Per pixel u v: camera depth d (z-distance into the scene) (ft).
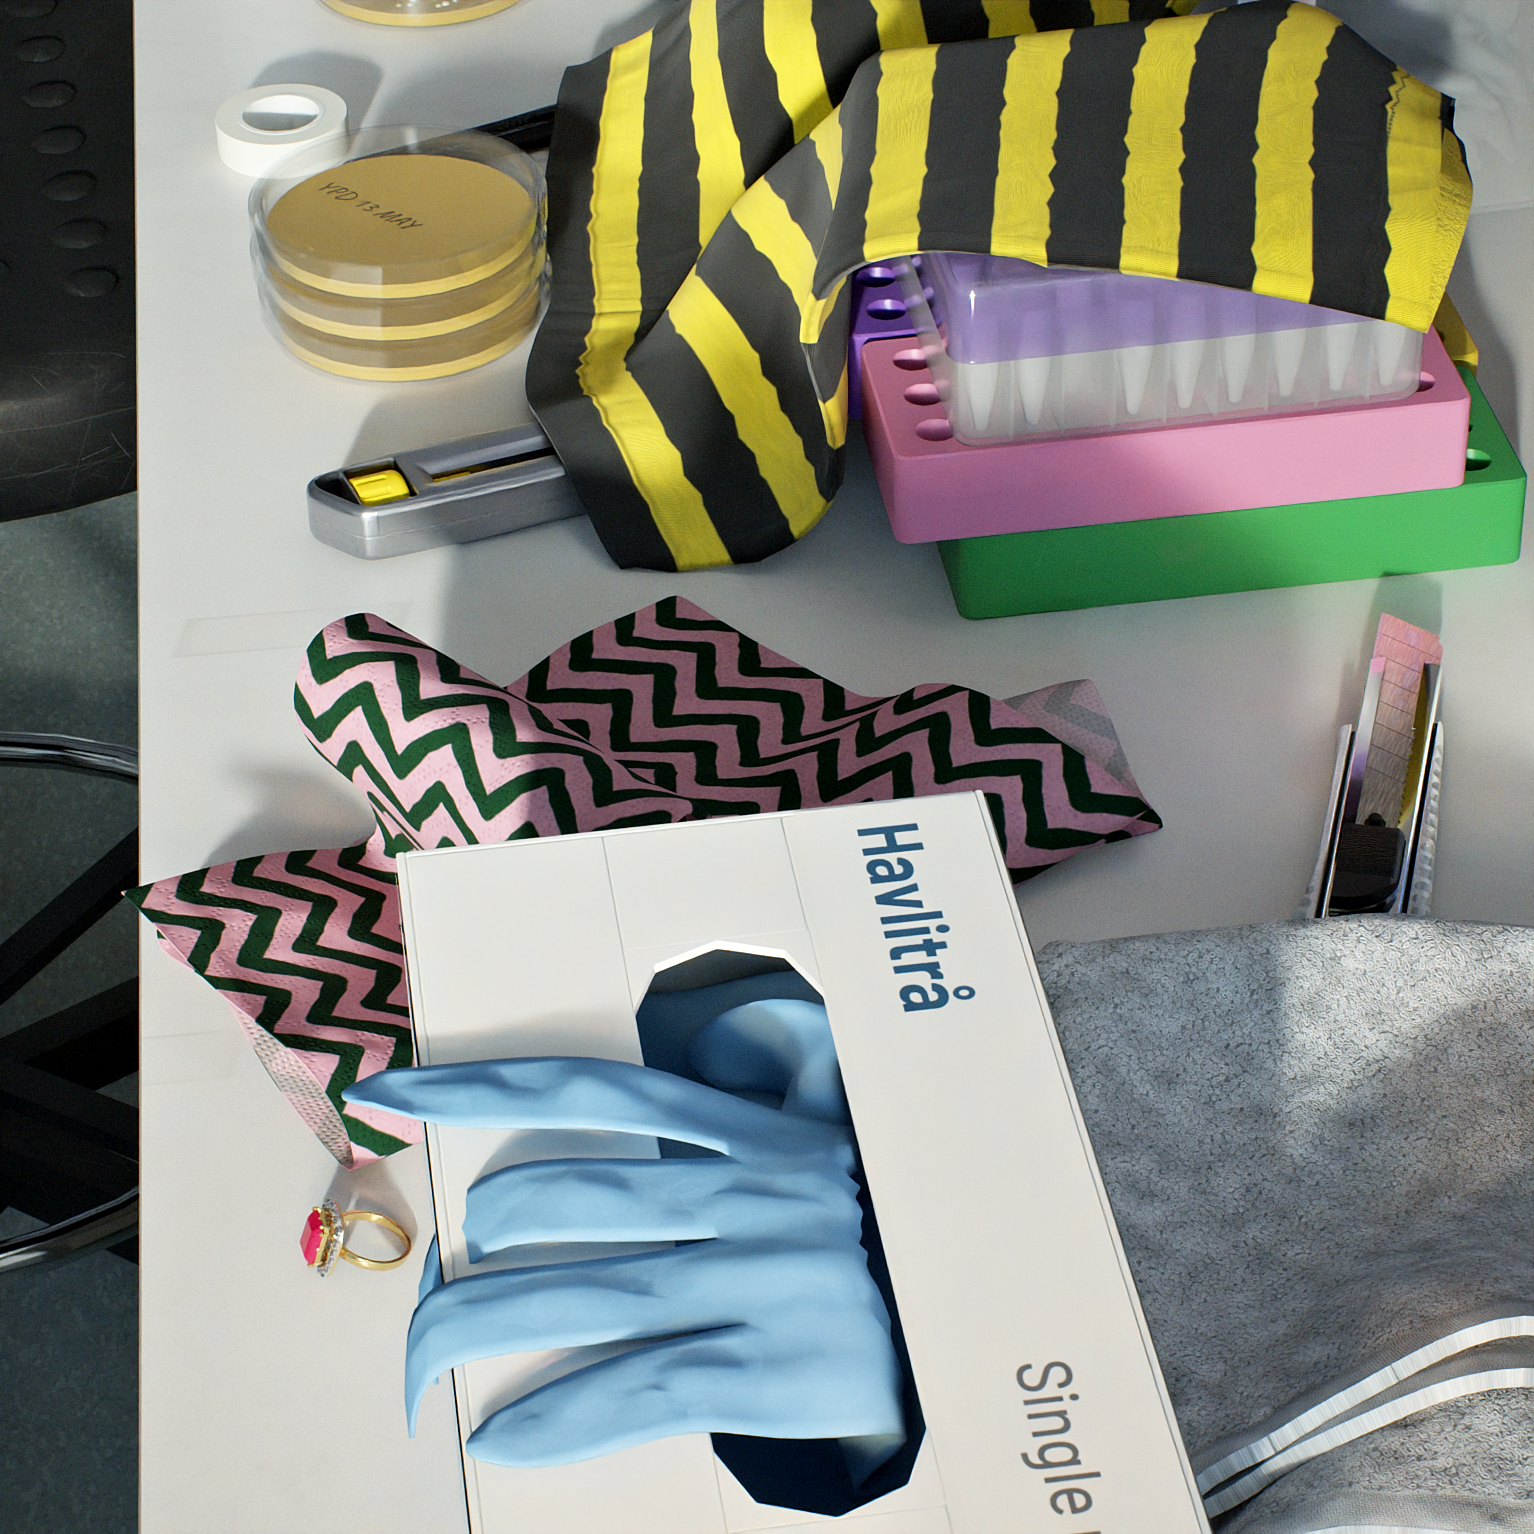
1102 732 3.649
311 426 4.206
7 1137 7.311
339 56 4.856
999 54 3.979
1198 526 3.867
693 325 4.142
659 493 4.001
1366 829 3.528
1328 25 4.027
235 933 3.453
